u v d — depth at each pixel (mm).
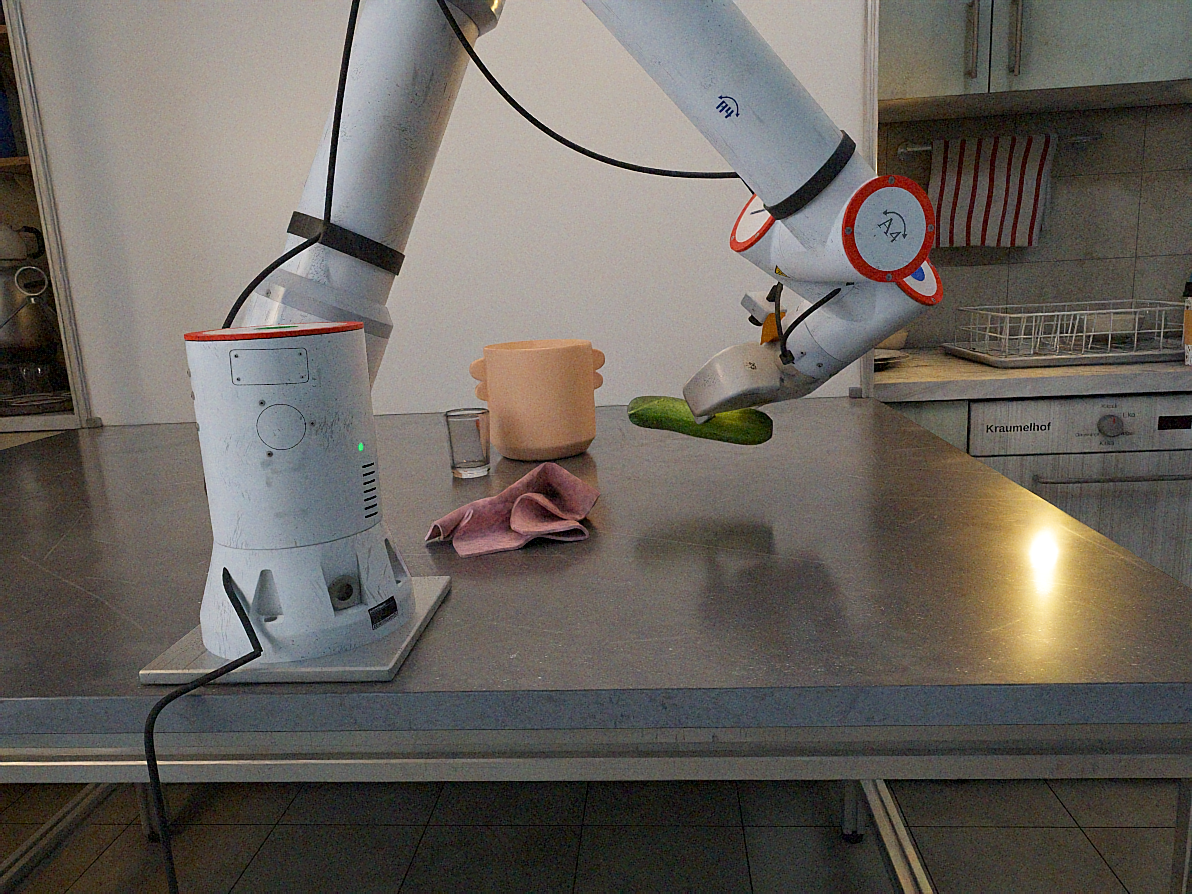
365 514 598
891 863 1339
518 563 766
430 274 1592
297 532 566
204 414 561
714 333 1578
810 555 747
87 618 689
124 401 1686
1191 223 2096
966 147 2031
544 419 1146
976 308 2027
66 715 559
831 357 846
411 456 1253
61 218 1619
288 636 562
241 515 564
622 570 734
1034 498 882
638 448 1226
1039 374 1642
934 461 1059
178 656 582
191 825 1885
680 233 1545
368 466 600
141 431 1608
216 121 1562
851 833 1712
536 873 1678
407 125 683
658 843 1746
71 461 1350
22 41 1550
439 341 1617
